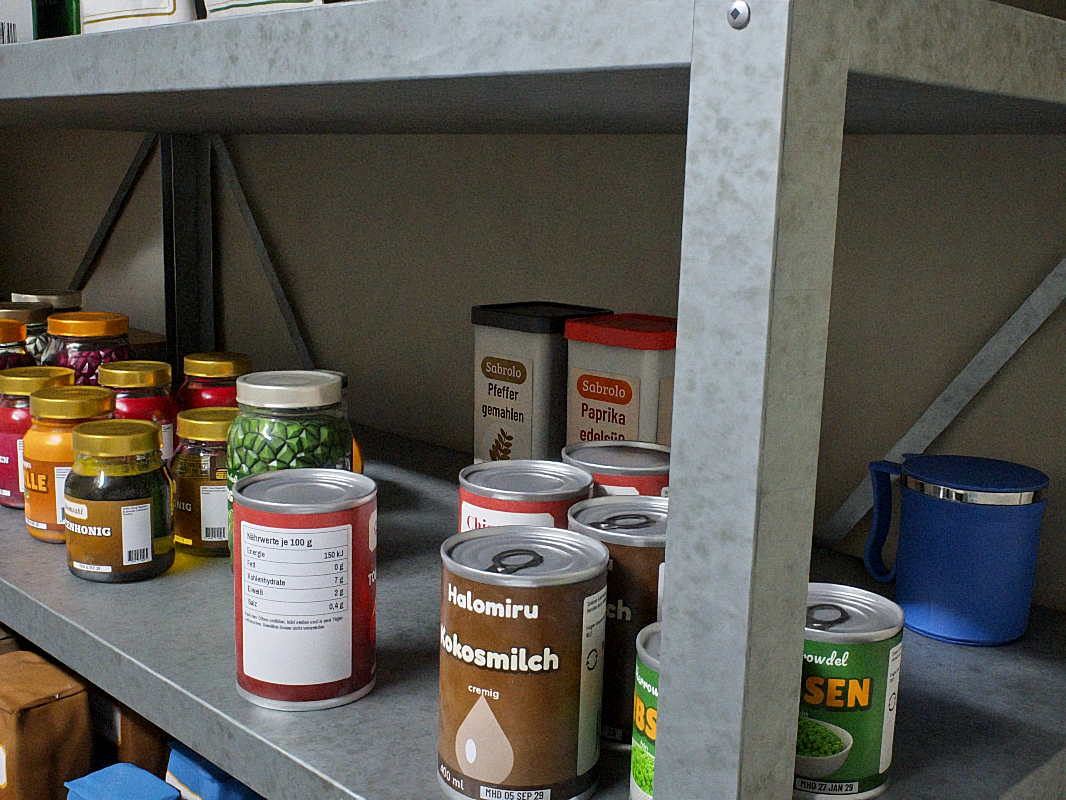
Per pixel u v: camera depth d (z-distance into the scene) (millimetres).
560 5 407
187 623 744
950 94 454
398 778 563
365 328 1337
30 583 805
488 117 771
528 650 517
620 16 390
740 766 388
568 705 528
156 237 1637
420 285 1264
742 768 389
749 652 382
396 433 1320
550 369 913
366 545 634
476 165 1184
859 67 379
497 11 428
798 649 402
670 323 907
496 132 1075
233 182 1461
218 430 854
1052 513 826
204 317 1541
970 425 860
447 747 545
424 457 1188
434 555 888
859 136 895
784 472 379
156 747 1048
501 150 1157
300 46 511
